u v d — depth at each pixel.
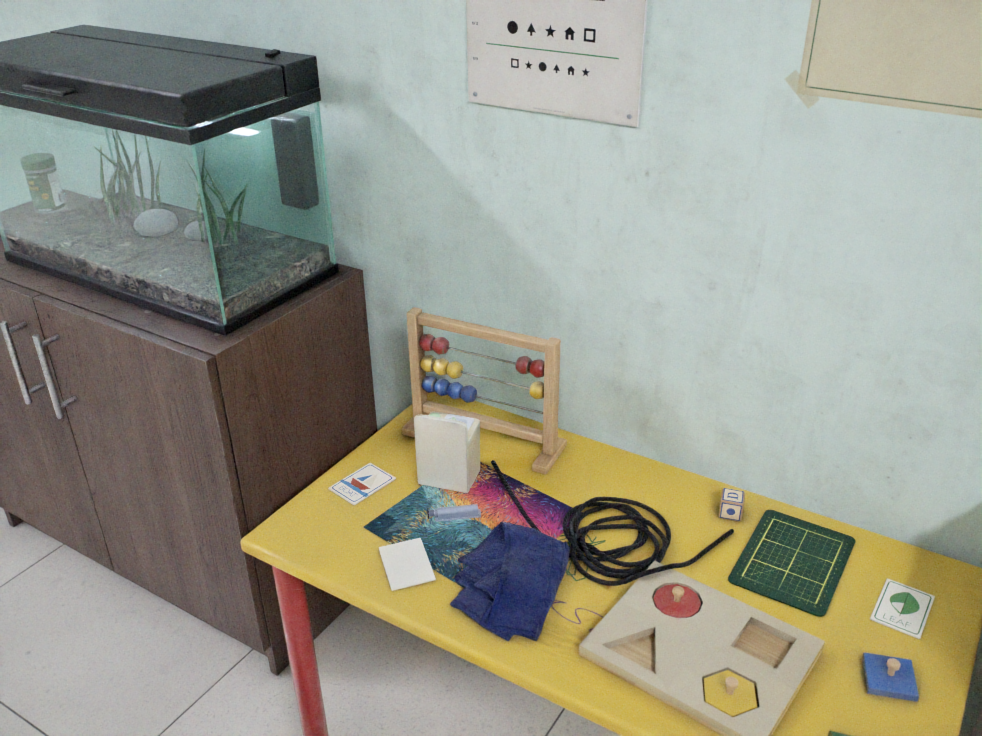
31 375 1.723
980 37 1.011
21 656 1.827
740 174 1.229
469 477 1.419
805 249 1.227
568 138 1.344
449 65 1.397
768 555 1.293
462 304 1.600
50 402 1.731
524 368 1.423
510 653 1.151
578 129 1.328
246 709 1.711
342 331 1.664
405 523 1.365
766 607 1.212
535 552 1.259
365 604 1.236
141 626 1.893
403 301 1.674
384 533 1.347
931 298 1.167
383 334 1.741
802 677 1.090
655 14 1.194
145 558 1.811
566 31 1.264
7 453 1.943
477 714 1.696
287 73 1.420
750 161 1.214
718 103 1.202
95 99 1.367
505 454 1.514
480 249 1.524
